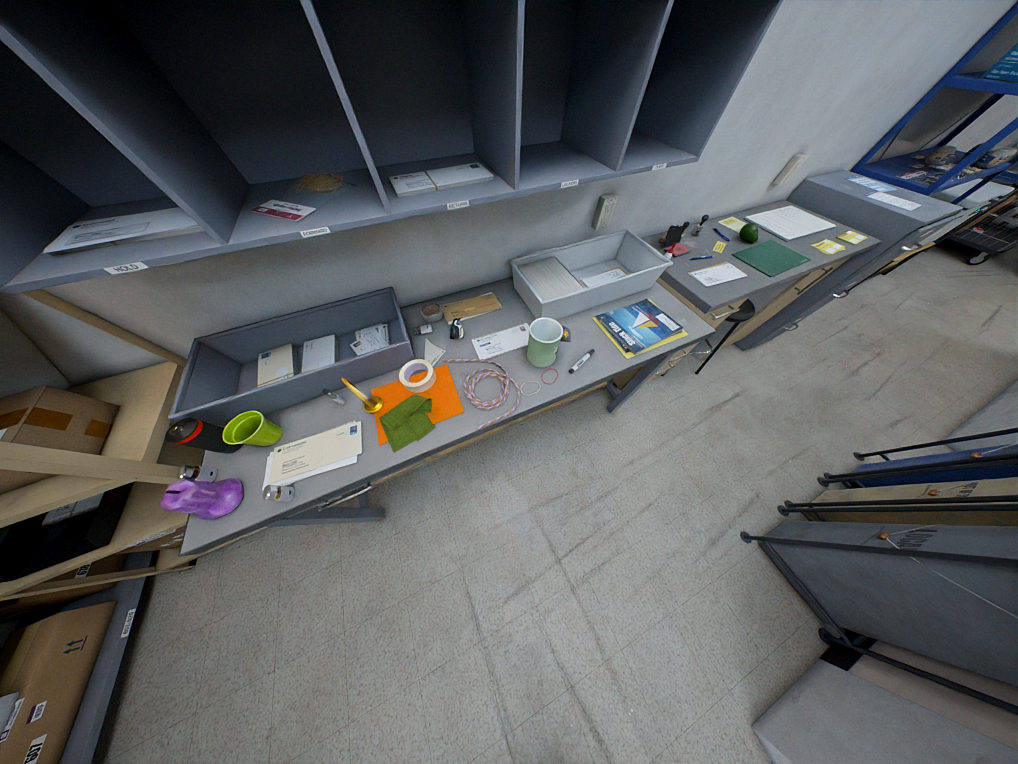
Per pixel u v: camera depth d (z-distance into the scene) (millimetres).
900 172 1452
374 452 654
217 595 1164
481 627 1108
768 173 1237
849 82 1000
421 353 840
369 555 1250
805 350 2004
